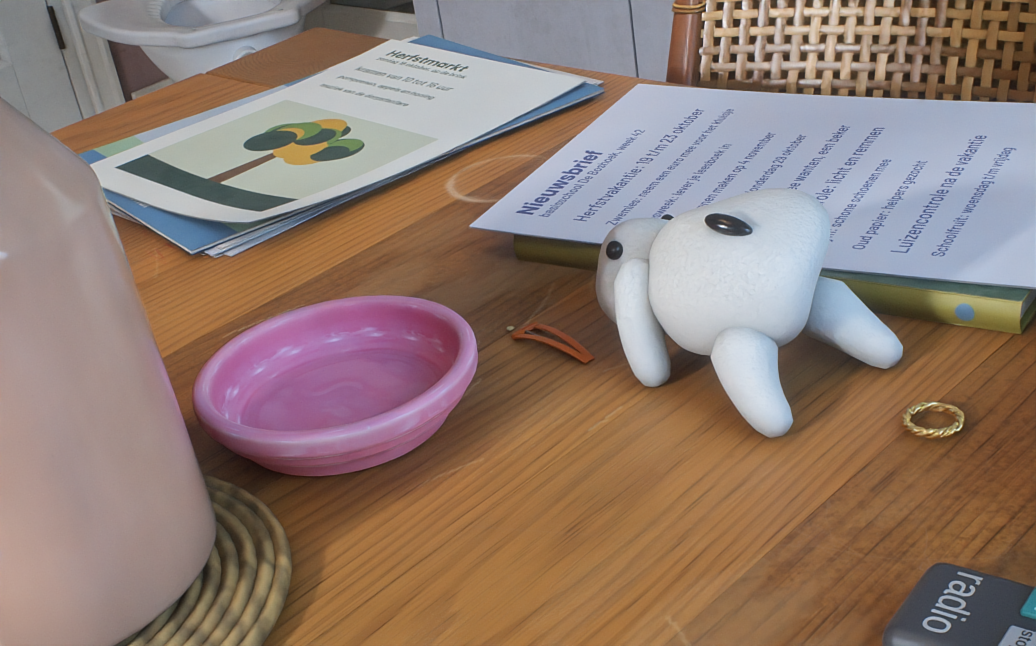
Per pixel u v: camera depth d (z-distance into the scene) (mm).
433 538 597
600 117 916
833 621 523
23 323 496
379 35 3160
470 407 680
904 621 490
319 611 567
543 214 806
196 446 684
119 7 2917
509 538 590
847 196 777
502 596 559
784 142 851
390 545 597
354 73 1091
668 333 662
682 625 532
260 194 914
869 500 580
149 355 553
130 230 915
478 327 746
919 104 871
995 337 671
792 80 1156
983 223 729
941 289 682
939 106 864
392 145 958
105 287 524
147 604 553
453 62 1077
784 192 646
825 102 894
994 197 752
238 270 844
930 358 663
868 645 511
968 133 824
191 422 703
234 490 633
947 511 568
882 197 770
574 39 2094
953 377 647
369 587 575
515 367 706
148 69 3432
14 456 507
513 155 937
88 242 516
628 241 688
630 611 542
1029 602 488
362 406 676
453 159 945
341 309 720
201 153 989
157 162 984
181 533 565
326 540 606
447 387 639
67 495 521
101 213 528
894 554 550
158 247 887
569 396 677
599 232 778
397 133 975
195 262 861
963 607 492
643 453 629
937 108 862
